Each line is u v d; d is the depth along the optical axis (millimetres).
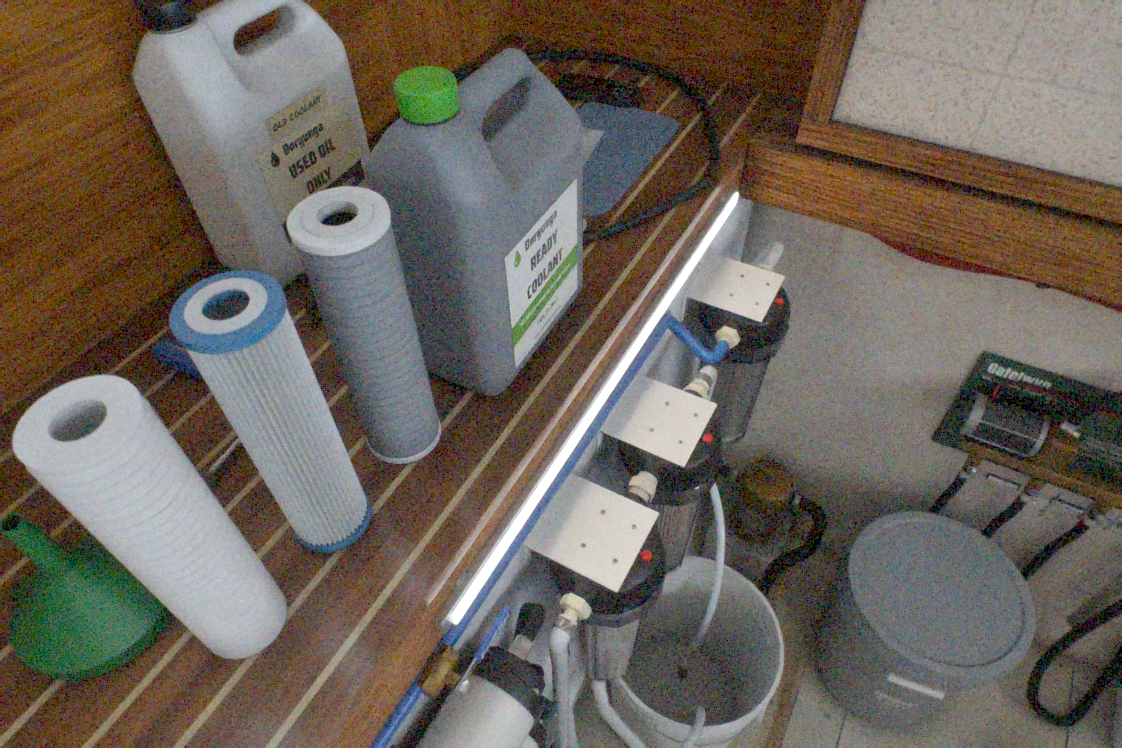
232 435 677
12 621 543
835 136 928
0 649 549
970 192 897
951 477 1400
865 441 1450
